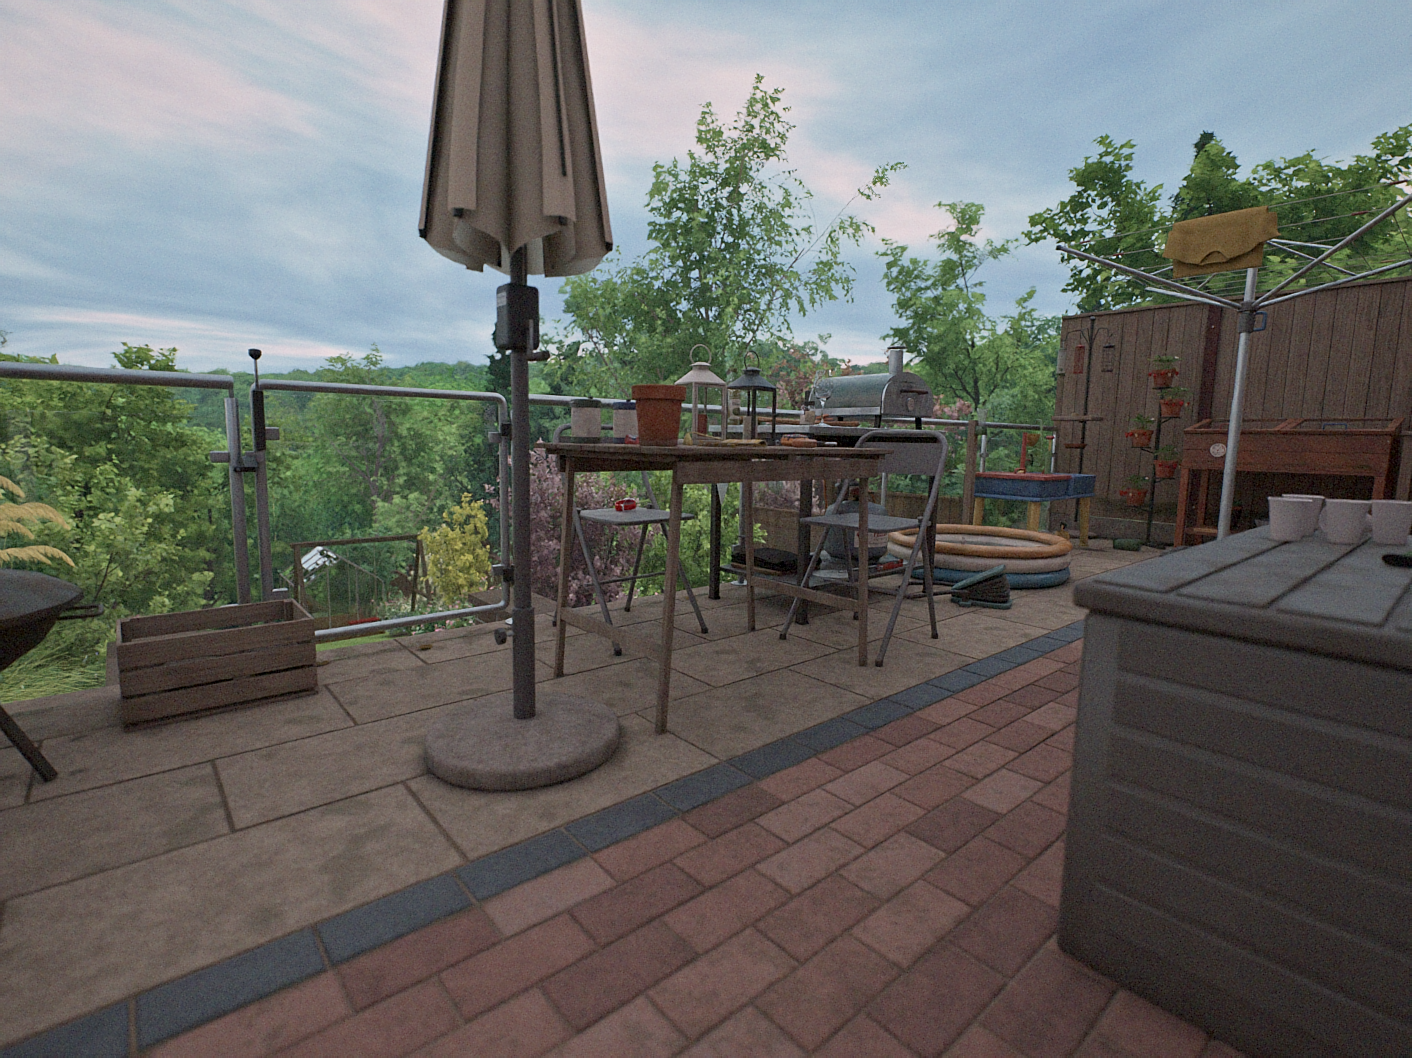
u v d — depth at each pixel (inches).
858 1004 35.66
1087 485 193.15
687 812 54.08
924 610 119.55
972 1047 33.31
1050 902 43.89
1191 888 34.20
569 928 40.76
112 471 397.09
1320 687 29.98
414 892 43.68
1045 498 176.46
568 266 62.39
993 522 350.97
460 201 51.36
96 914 41.16
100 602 360.32
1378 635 28.38
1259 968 32.30
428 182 57.02
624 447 66.18
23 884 43.76
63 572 313.74
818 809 54.39
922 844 49.99
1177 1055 33.01
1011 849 49.74
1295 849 31.09
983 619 114.28
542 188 53.36
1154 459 200.55
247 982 36.27
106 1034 33.03
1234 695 32.36
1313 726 30.34
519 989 36.22
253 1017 34.16
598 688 79.62
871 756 63.81
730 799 55.71
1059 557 141.53
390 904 42.51
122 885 43.83
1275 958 31.90
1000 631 107.16
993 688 82.09
